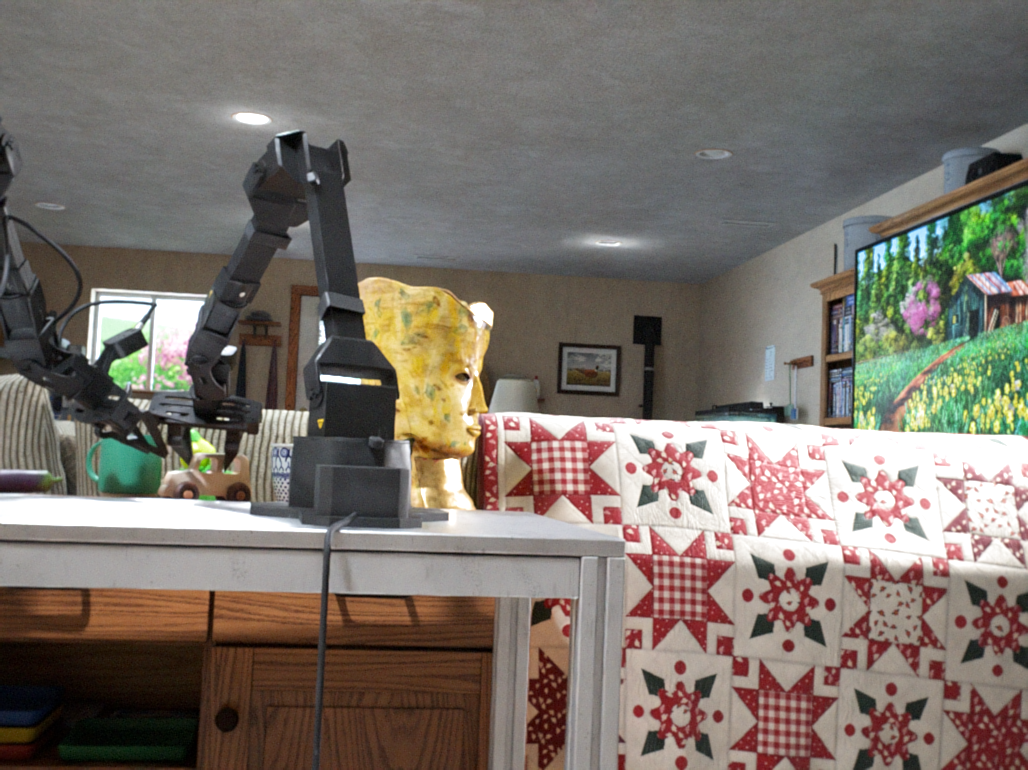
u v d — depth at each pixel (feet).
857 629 6.921
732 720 6.781
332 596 5.149
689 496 7.016
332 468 3.499
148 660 6.249
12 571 3.182
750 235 25.361
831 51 14.076
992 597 7.054
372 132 18.476
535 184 21.501
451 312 5.683
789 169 19.669
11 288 4.734
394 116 17.550
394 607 5.180
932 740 6.939
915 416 16.034
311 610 5.133
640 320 32.067
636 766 6.682
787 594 6.884
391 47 14.578
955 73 14.660
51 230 28.315
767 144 18.214
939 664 6.978
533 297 31.768
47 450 6.957
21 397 6.860
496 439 7.046
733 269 29.614
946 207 16.540
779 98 15.937
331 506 3.491
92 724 5.636
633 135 18.028
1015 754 7.002
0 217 4.526
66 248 30.258
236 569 3.282
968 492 7.279
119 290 30.397
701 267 29.687
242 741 5.044
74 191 23.776
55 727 5.441
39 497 4.491
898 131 17.234
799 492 7.181
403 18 13.592
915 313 16.188
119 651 6.232
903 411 16.397
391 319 5.691
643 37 13.875
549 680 6.642
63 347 26.161
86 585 3.212
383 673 5.140
